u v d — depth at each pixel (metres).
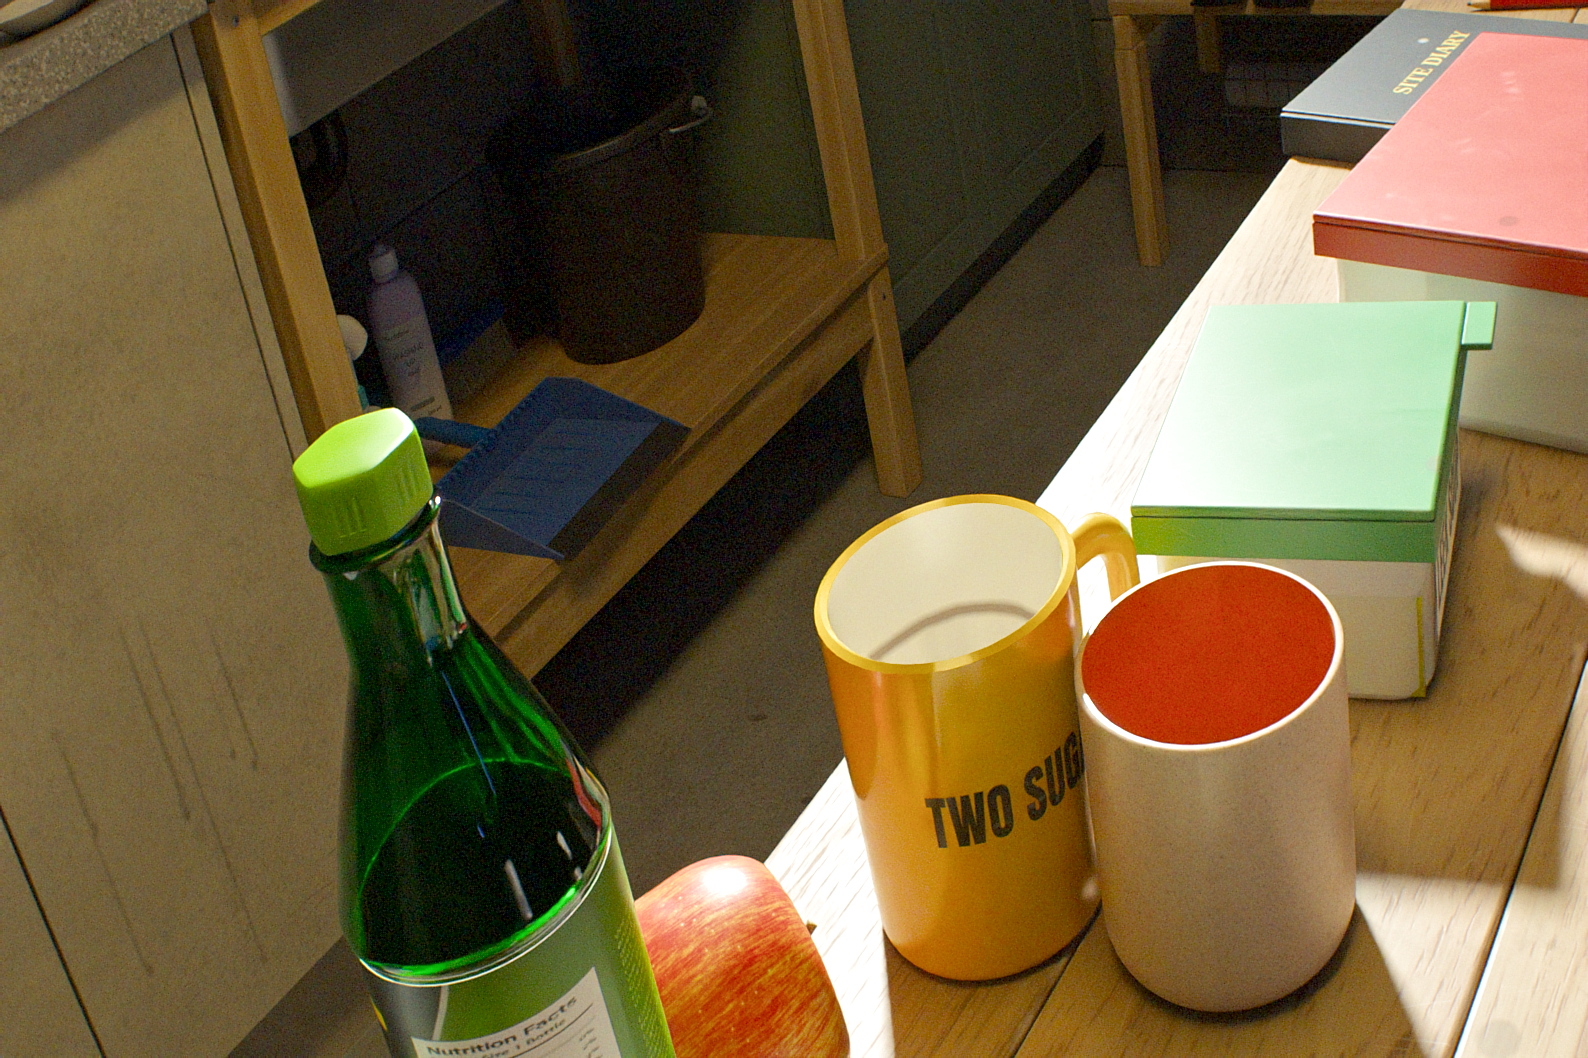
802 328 2.178
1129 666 0.526
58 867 1.431
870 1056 0.521
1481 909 0.498
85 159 1.389
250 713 1.584
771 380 2.156
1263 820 0.461
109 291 1.422
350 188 2.288
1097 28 3.044
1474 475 0.672
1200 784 0.458
